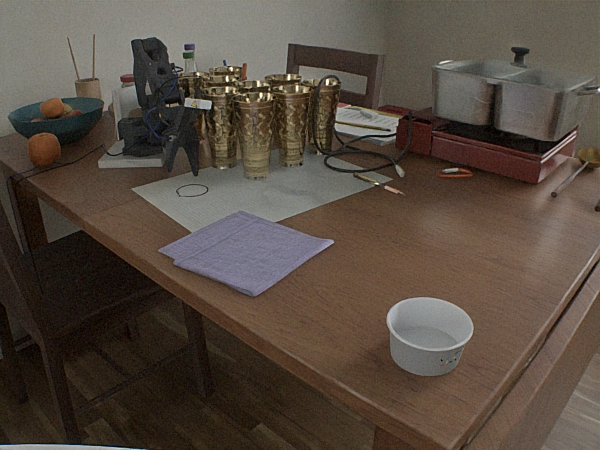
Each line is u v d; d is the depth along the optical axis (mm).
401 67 2655
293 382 1543
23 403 1418
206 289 667
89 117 1203
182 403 1455
